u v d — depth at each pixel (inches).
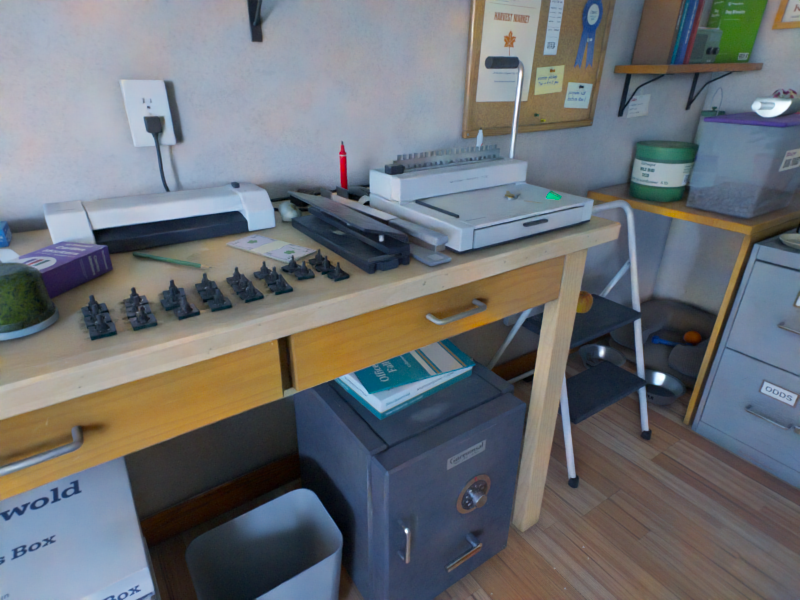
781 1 74.03
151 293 27.96
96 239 32.68
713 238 88.96
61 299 27.15
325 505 51.08
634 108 74.88
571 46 62.33
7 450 22.50
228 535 42.51
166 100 39.06
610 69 68.71
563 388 59.23
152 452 50.41
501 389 46.65
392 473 37.40
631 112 74.82
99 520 32.36
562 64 62.58
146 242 34.04
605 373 68.63
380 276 30.55
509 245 36.02
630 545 54.67
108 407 24.27
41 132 36.39
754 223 60.37
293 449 60.99
